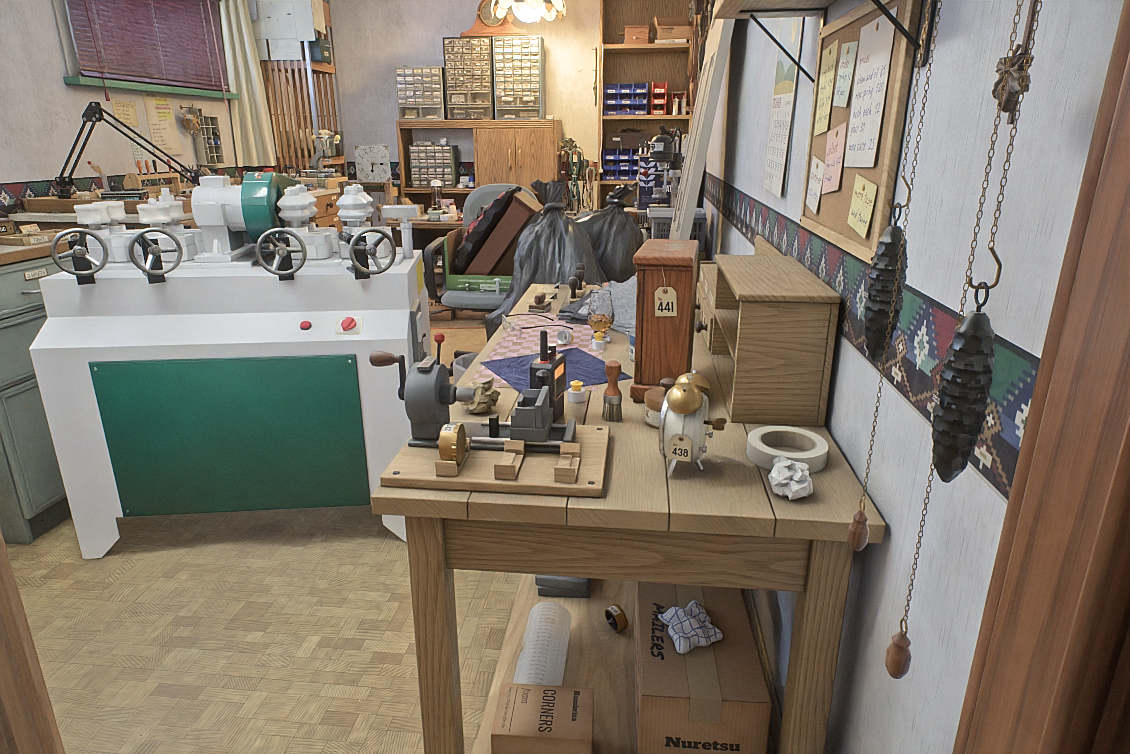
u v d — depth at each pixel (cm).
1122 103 12.6
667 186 358.3
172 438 199.0
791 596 136.4
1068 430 13.8
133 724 150.8
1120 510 11.9
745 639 119.4
